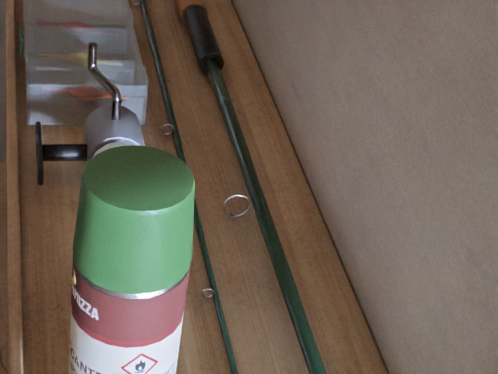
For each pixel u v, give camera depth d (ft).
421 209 1.686
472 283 1.502
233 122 2.371
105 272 1.301
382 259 1.865
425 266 1.672
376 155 1.890
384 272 1.856
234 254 2.054
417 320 1.707
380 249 1.875
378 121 1.878
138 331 1.360
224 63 2.734
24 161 2.224
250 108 2.552
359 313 1.955
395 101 1.794
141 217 1.247
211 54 2.613
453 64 1.558
